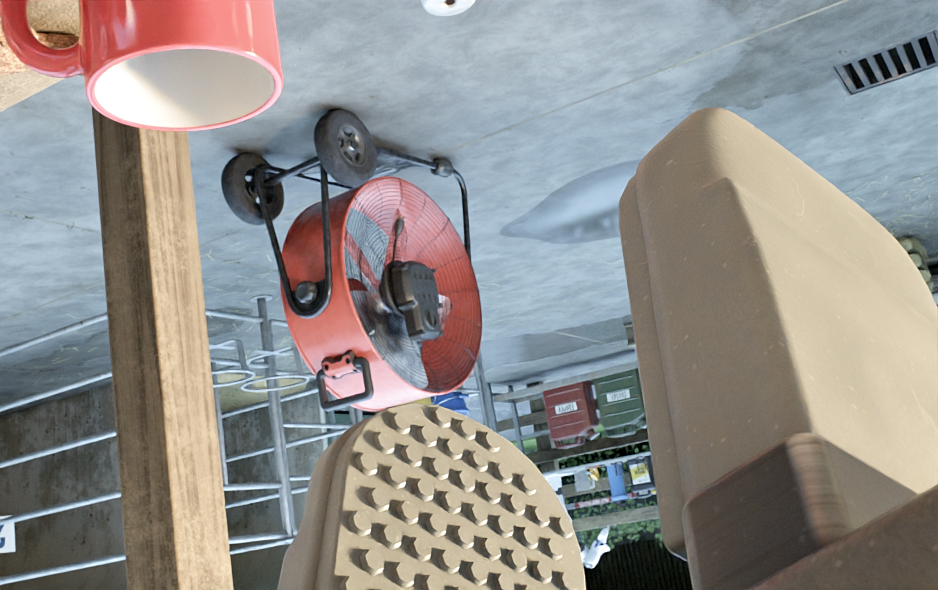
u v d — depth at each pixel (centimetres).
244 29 41.1
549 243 434.6
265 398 635.0
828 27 275.3
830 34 279.8
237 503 508.3
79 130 261.3
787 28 271.8
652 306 8.5
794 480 6.1
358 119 277.3
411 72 260.6
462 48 252.6
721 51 278.8
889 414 7.5
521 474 14.1
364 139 277.6
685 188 8.9
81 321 398.0
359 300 292.1
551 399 766.5
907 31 286.2
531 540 13.3
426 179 336.5
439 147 311.8
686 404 7.4
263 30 42.2
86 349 479.3
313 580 11.3
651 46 268.8
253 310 460.9
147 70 46.5
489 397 778.5
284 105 266.8
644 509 753.9
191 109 46.9
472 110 289.4
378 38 240.9
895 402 7.7
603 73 280.0
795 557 5.8
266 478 653.8
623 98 298.8
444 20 237.9
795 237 8.7
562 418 759.9
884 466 6.9
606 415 741.9
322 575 11.2
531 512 13.7
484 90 278.0
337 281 269.4
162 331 129.7
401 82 265.1
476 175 340.6
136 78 46.0
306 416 648.3
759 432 6.7
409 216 321.1
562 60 268.1
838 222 10.2
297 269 278.2
